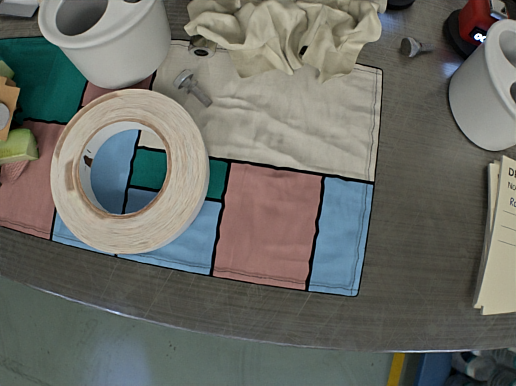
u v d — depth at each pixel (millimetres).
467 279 296
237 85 328
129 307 293
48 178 313
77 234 279
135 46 275
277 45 299
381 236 304
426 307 292
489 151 318
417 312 291
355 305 293
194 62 333
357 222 306
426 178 313
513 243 286
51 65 334
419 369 943
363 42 323
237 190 311
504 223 290
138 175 313
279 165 315
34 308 1102
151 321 291
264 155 316
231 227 305
